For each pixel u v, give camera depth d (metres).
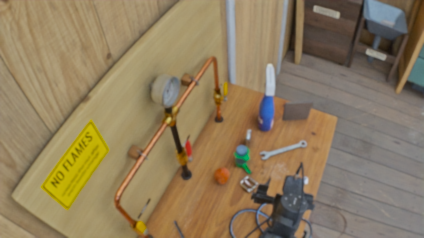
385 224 1.497
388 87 2.159
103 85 0.498
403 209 1.532
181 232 0.816
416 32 1.873
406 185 1.625
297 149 0.966
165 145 0.808
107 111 0.530
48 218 0.446
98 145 0.533
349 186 1.682
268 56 1.824
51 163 0.427
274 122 1.041
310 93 2.167
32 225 0.441
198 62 0.832
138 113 0.632
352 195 1.642
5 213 0.376
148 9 0.579
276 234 0.616
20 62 0.344
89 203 0.554
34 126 0.403
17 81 0.349
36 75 0.379
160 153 0.794
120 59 0.537
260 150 0.976
